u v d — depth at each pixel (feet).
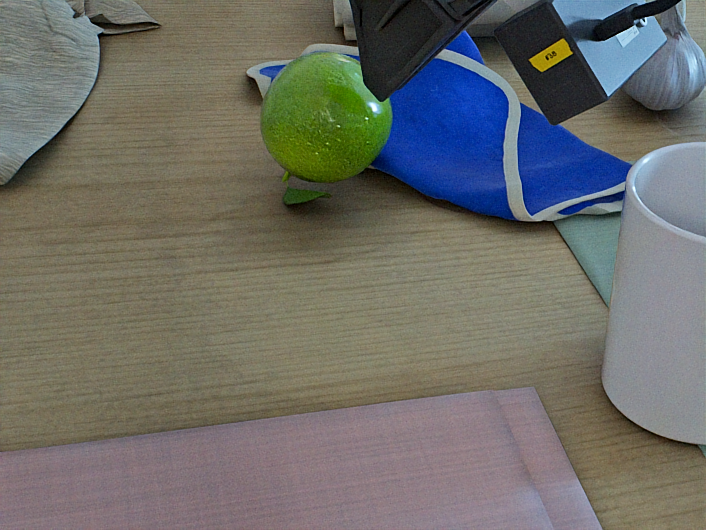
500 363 1.953
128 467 1.652
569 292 2.127
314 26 2.807
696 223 1.981
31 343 1.848
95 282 1.981
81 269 2.003
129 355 1.855
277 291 2.024
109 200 2.165
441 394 1.877
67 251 2.035
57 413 1.741
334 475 1.690
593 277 2.166
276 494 1.649
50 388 1.778
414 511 1.659
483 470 1.735
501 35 1.873
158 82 2.514
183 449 1.691
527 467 1.762
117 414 1.755
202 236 2.117
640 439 1.856
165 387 1.811
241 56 2.648
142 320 1.923
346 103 2.129
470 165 2.382
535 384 1.924
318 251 2.126
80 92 2.427
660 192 1.921
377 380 1.884
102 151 2.285
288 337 1.936
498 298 2.087
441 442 1.768
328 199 2.257
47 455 1.650
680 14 2.882
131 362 1.844
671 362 1.797
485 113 2.474
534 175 2.379
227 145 2.358
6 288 1.941
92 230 2.090
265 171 2.304
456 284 2.103
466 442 1.775
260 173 2.296
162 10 2.771
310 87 2.120
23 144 2.202
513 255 2.193
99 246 2.057
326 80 2.129
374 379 1.884
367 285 2.068
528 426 1.830
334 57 2.176
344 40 2.771
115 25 2.676
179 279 2.015
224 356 1.881
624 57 1.924
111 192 2.185
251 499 1.636
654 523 1.723
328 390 1.852
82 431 1.720
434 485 1.701
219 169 2.289
